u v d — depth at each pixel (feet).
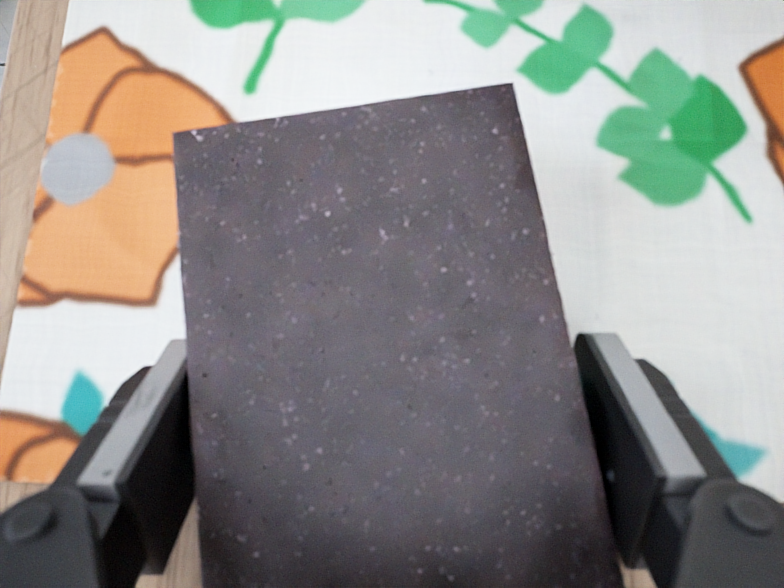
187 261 0.318
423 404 0.298
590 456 0.291
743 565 0.194
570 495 0.287
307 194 0.325
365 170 0.328
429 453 0.293
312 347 0.306
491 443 0.293
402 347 0.305
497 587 0.278
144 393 0.288
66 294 0.406
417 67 0.440
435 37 0.446
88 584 0.193
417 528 0.285
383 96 0.435
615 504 0.283
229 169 0.330
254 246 0.318
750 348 0.387
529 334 0.305
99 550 0.216
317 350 0.305
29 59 0.454
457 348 0.304
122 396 0.306
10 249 0.419
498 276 0.312
